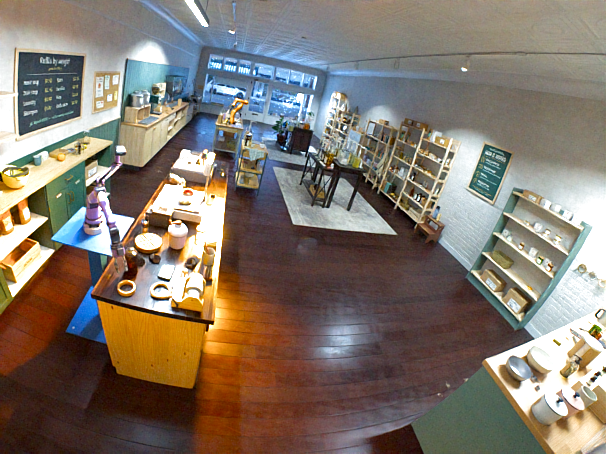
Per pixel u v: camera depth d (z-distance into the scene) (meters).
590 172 1.495
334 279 2.784
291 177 5.980
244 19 4.920
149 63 5.179
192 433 1.063
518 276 2.168
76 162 2.423
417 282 2.813
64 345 1.390
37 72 2.011
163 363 1.256
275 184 5.395
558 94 1.963
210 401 1.301
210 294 1.264
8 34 1.525
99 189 1.257
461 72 3.787
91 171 2.989
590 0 0.689
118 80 3.938
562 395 0.466
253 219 3.869
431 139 4.402
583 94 1.593
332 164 4.482
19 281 1.654
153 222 1.727
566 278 1.533
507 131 2.836
